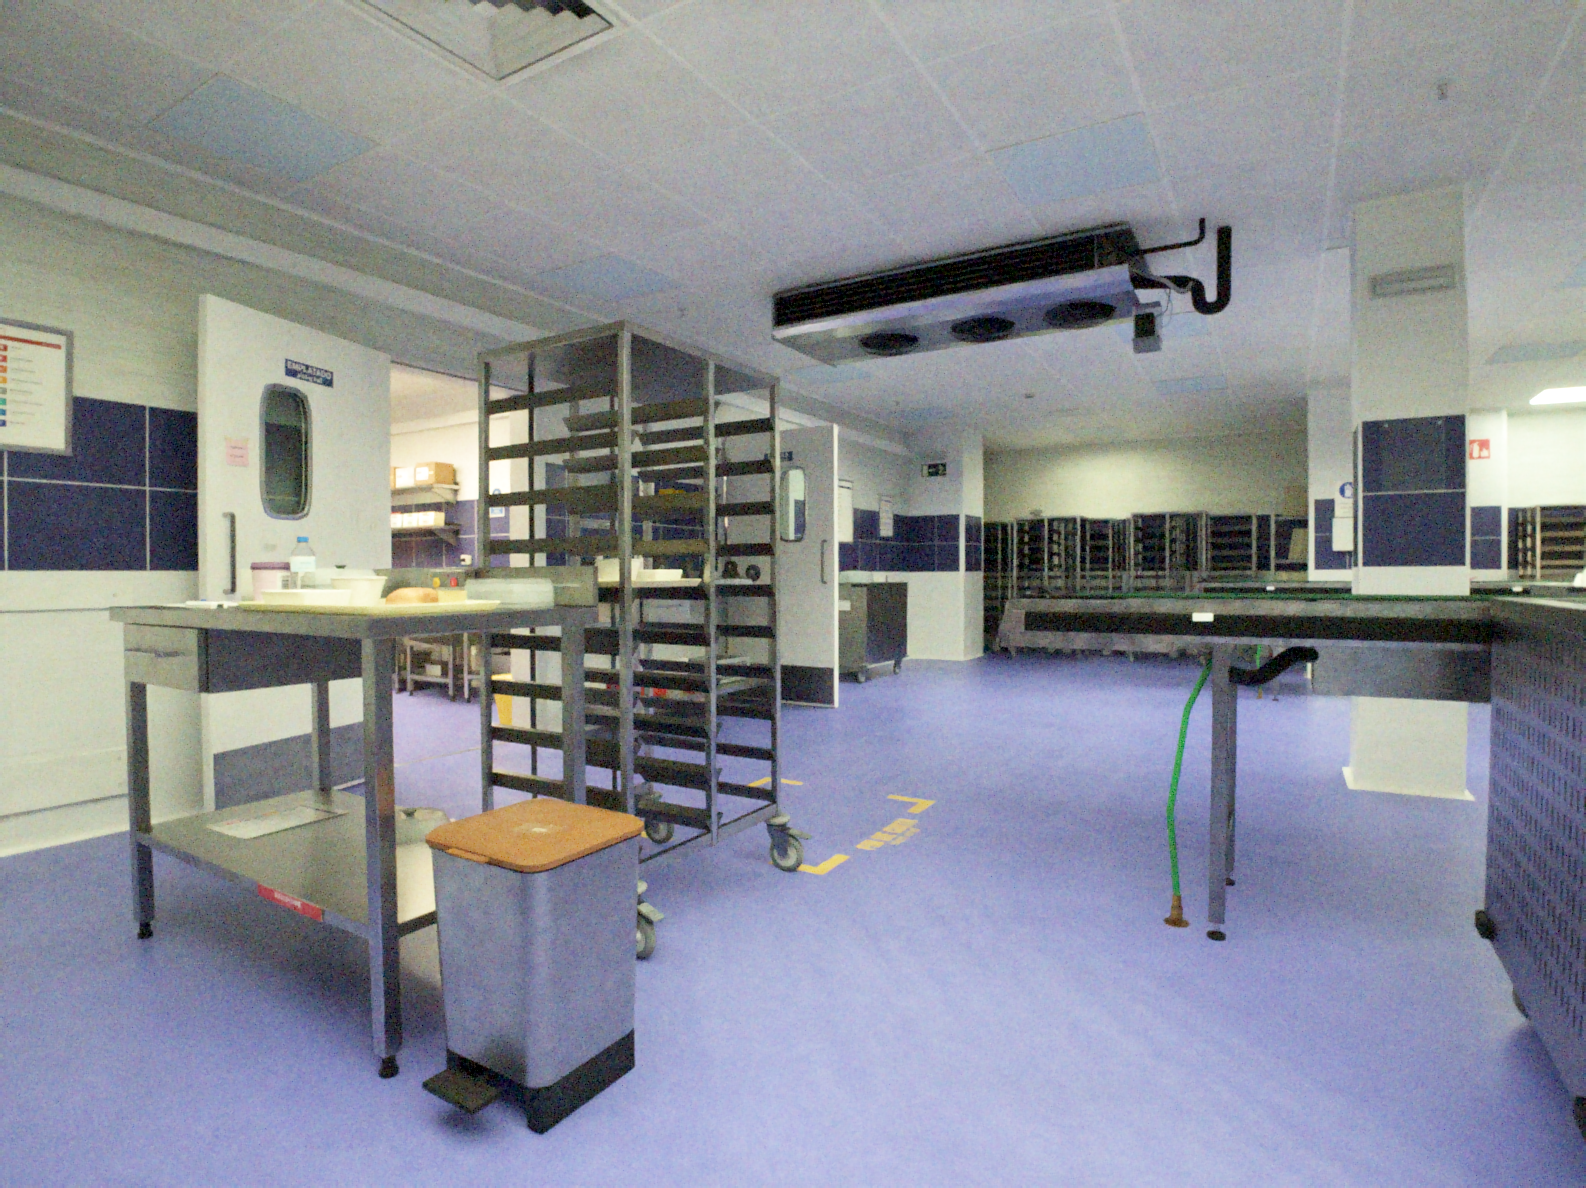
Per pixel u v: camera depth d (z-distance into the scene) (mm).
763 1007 1849
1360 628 1941
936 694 6722
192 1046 1653
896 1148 1377
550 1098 1423
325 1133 1399
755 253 4289
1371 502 3627
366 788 1562
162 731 3227
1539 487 8165
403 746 4705
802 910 2396
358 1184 1278
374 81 2715
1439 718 3505
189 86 2695
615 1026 1552
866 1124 1441
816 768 4172
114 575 3085
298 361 3480
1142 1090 1523
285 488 3646
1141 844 2949
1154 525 10117
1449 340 3463
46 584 2889
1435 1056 1592
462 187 3504
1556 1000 1294
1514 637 1610
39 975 1927
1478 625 1820
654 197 3632
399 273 4114
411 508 7736
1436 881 2522
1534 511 8190
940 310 4363
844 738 4935
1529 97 2745
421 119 2960
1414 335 3529
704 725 2405
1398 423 3568
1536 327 5402
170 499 3251
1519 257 4194
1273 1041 1672
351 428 3768
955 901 2453
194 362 3318
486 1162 1338
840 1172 1321
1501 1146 1321
